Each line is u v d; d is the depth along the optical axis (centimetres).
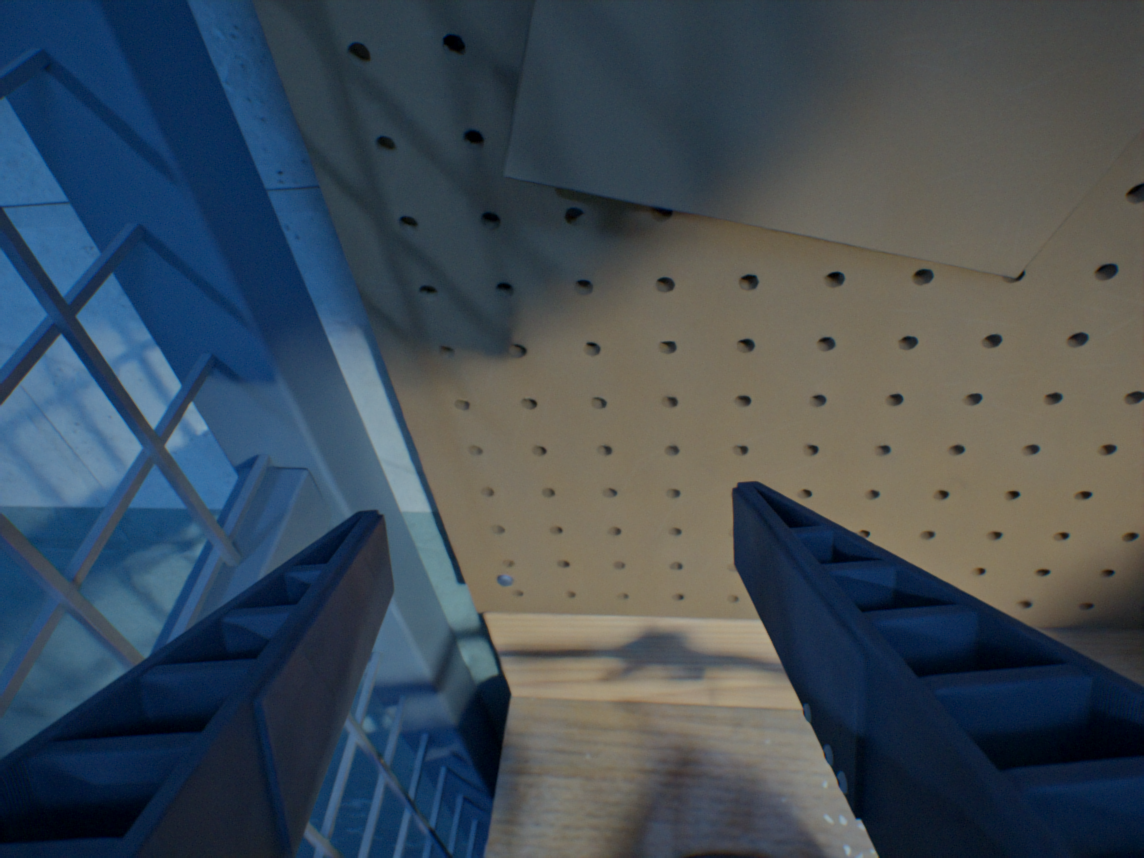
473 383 28.9
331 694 11.5
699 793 42.6
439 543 40.6
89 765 8.0
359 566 13.5
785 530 12.8
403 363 28.5
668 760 44.0
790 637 12.0
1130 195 21.7
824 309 25.0
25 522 43.4
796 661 11.7
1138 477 28.8
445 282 25.7
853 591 11.2
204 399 28.4
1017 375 26.0
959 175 20.4
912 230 21.8
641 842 41.2
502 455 31.5
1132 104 18.7
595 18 17.6
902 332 25.3
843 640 9.5
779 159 20.2
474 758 50.7
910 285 24.0
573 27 17.7
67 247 29.3
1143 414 26.6
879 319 25.0
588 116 19.4
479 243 24.5
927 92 18.7
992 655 9.4
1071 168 20.1
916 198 21.0
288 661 9.9
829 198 21.1
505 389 28.9
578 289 25.7
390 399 33.4
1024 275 23.3
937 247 22.2
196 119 22.6
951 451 29.1
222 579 27.2
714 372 27.3
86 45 19.5
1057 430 27.6
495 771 55.8
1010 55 17.9
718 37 17.8
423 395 29.6
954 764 7.0
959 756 7.0
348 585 12.8
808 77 18.5
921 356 25.9
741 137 19.8
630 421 29.4
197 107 22.7
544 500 33.3
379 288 26.2
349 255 25.4
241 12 22.6
